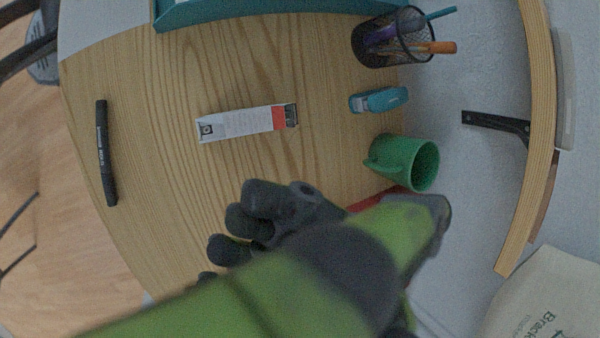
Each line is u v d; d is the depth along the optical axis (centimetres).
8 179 46.2
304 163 31.2
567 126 6.9
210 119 17.9
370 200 36.4
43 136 57.0
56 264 68.9
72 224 72.4
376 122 34.1
